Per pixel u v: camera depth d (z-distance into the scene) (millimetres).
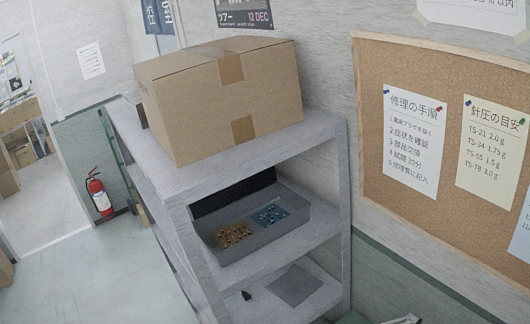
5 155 3900
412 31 551
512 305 534
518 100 404
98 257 2702
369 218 892
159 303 2202
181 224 655
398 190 726
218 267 854
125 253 2722
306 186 1117
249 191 1057
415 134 623
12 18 2026
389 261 882
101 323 2042
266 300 1135
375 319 1060
